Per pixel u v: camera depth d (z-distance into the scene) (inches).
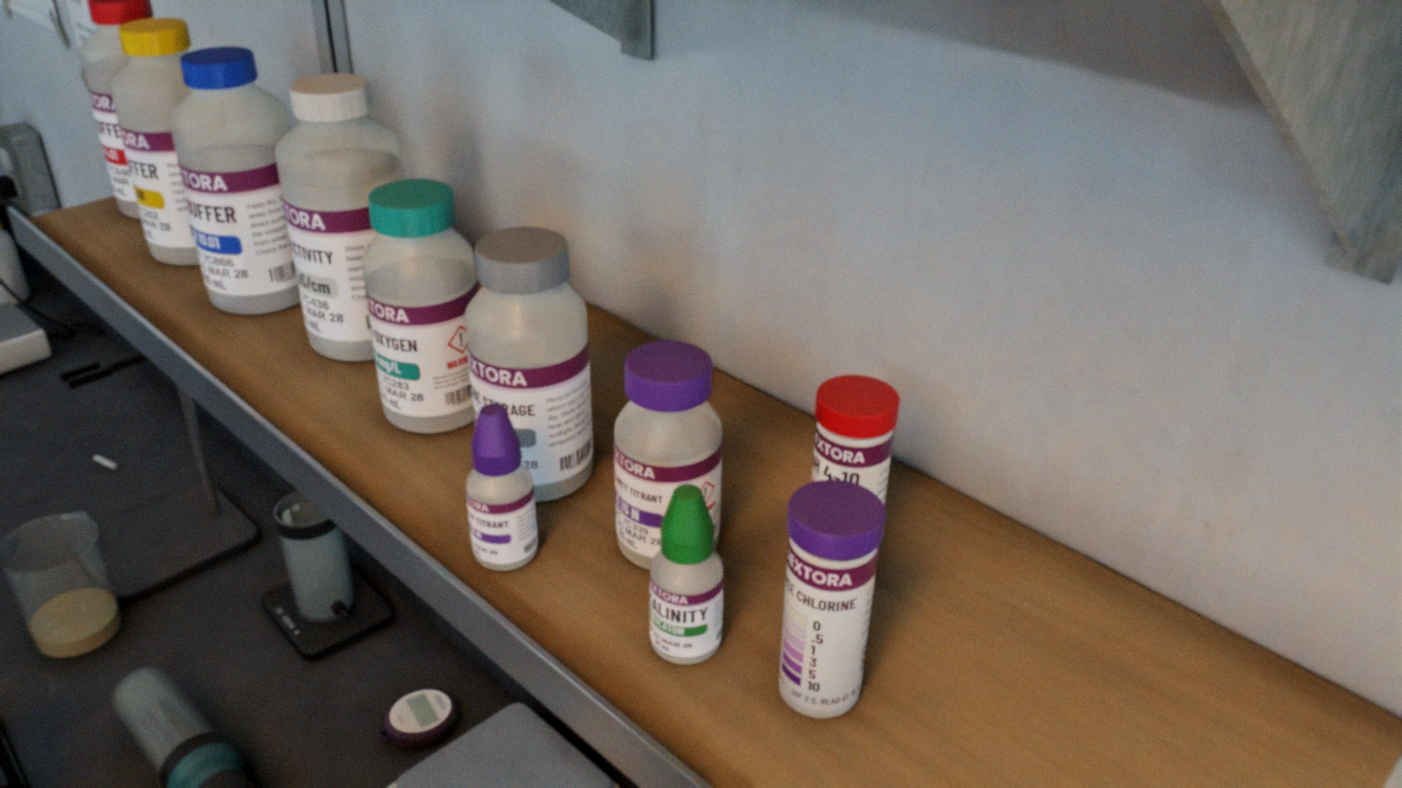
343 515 23.05
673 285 28.23
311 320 27.63
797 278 25.06
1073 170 19.37
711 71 24.64
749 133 24.50
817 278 24.62
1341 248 16.46
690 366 19.89
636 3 25.19
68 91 57.69
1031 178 20.00
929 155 21.38
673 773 16.98
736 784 17.19
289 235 26.91
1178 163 18.00
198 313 30.02
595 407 26.31
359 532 22.75
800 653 17.72
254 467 55.12
